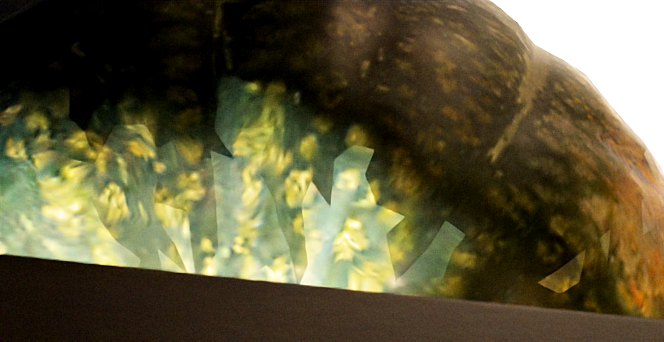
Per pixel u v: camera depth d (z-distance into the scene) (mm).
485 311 53
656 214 113
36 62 107
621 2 248
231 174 102
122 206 101
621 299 106
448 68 108
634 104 248
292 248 102
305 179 102
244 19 108
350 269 101
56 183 102
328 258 102
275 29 107
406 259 101
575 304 104
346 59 106
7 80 107
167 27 107
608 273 106
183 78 104
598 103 116
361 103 104
